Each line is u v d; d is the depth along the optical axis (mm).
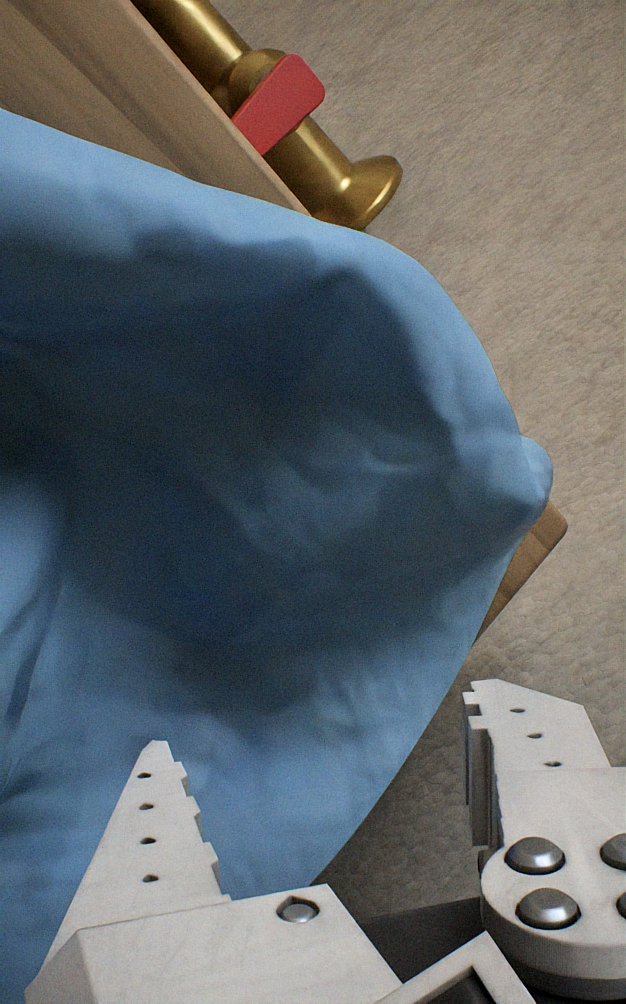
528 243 498
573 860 166
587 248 471
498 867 165
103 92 272
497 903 159
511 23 647
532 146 548
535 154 542
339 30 803
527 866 164
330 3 850
